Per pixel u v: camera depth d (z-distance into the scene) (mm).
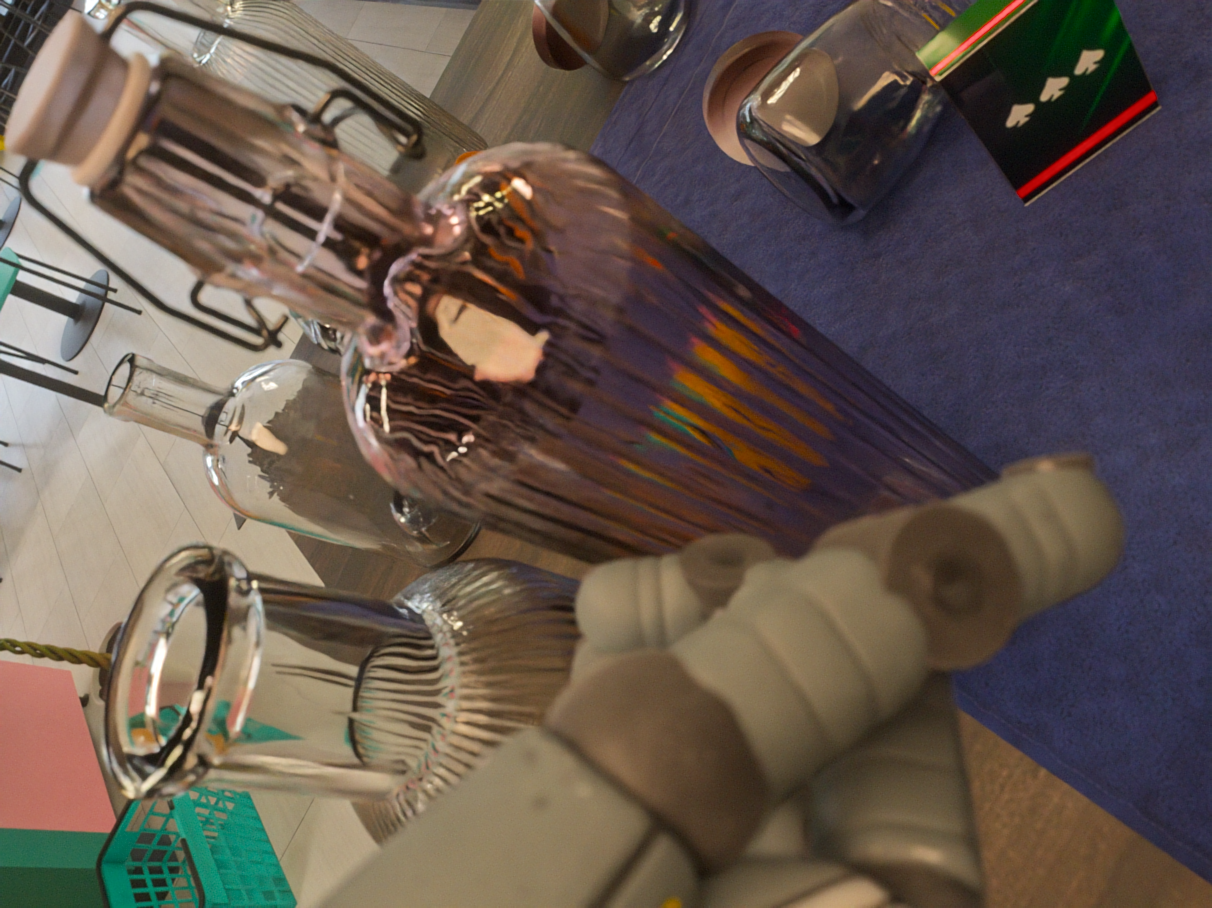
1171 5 375
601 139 605
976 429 375
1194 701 297
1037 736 325
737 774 82
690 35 578
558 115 655
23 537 3793
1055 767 318
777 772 86
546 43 607
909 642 91
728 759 82
